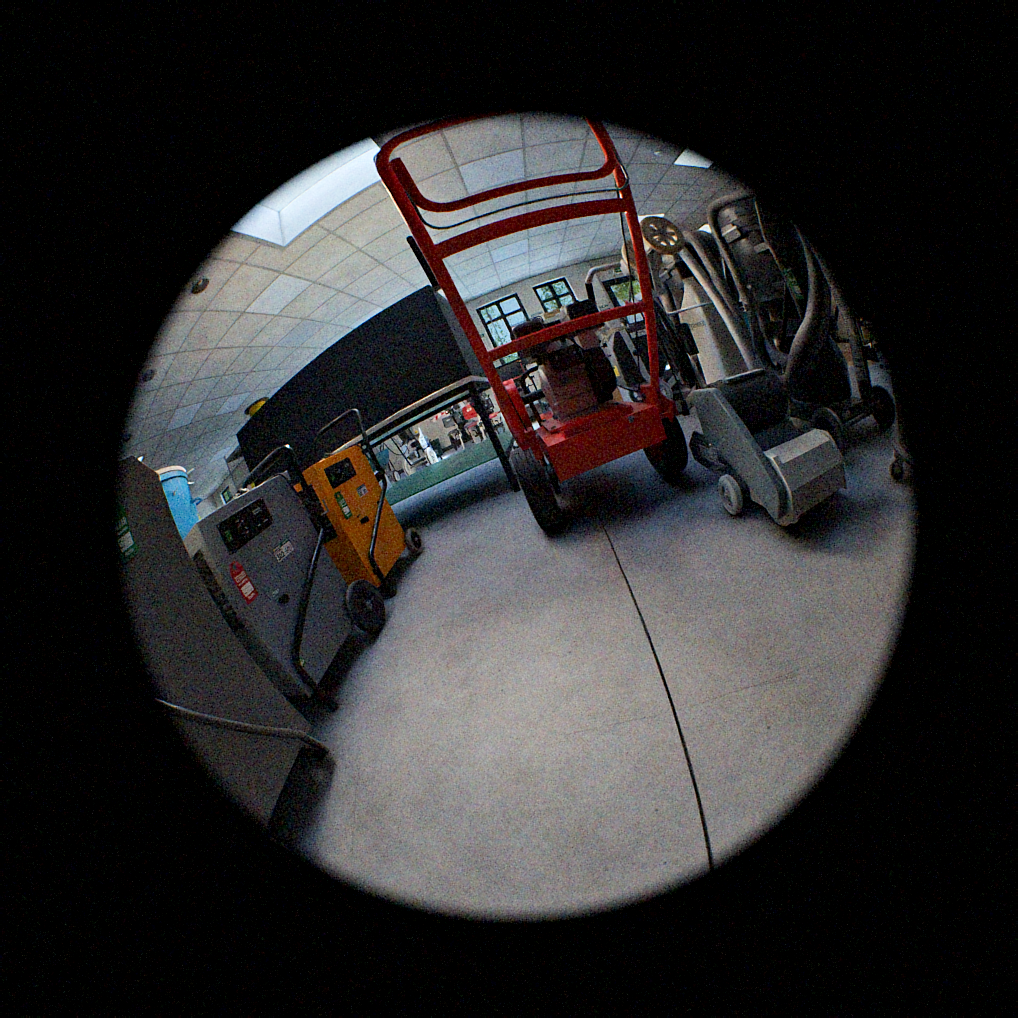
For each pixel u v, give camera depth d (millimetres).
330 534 1392
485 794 439
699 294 942
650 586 799
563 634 787
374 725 691
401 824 390
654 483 1334
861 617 329
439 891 232
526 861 283
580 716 545
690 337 1022
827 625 387
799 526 660
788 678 368
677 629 630
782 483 589
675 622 651
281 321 2695
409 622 1138
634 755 417
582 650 710
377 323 1678
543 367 1274
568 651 726
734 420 688
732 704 403
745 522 815
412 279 3691
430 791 467
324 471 1246
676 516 1032
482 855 308
